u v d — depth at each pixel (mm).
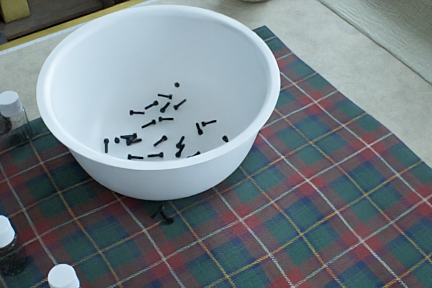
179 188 759
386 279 744
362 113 940
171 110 941
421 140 903
